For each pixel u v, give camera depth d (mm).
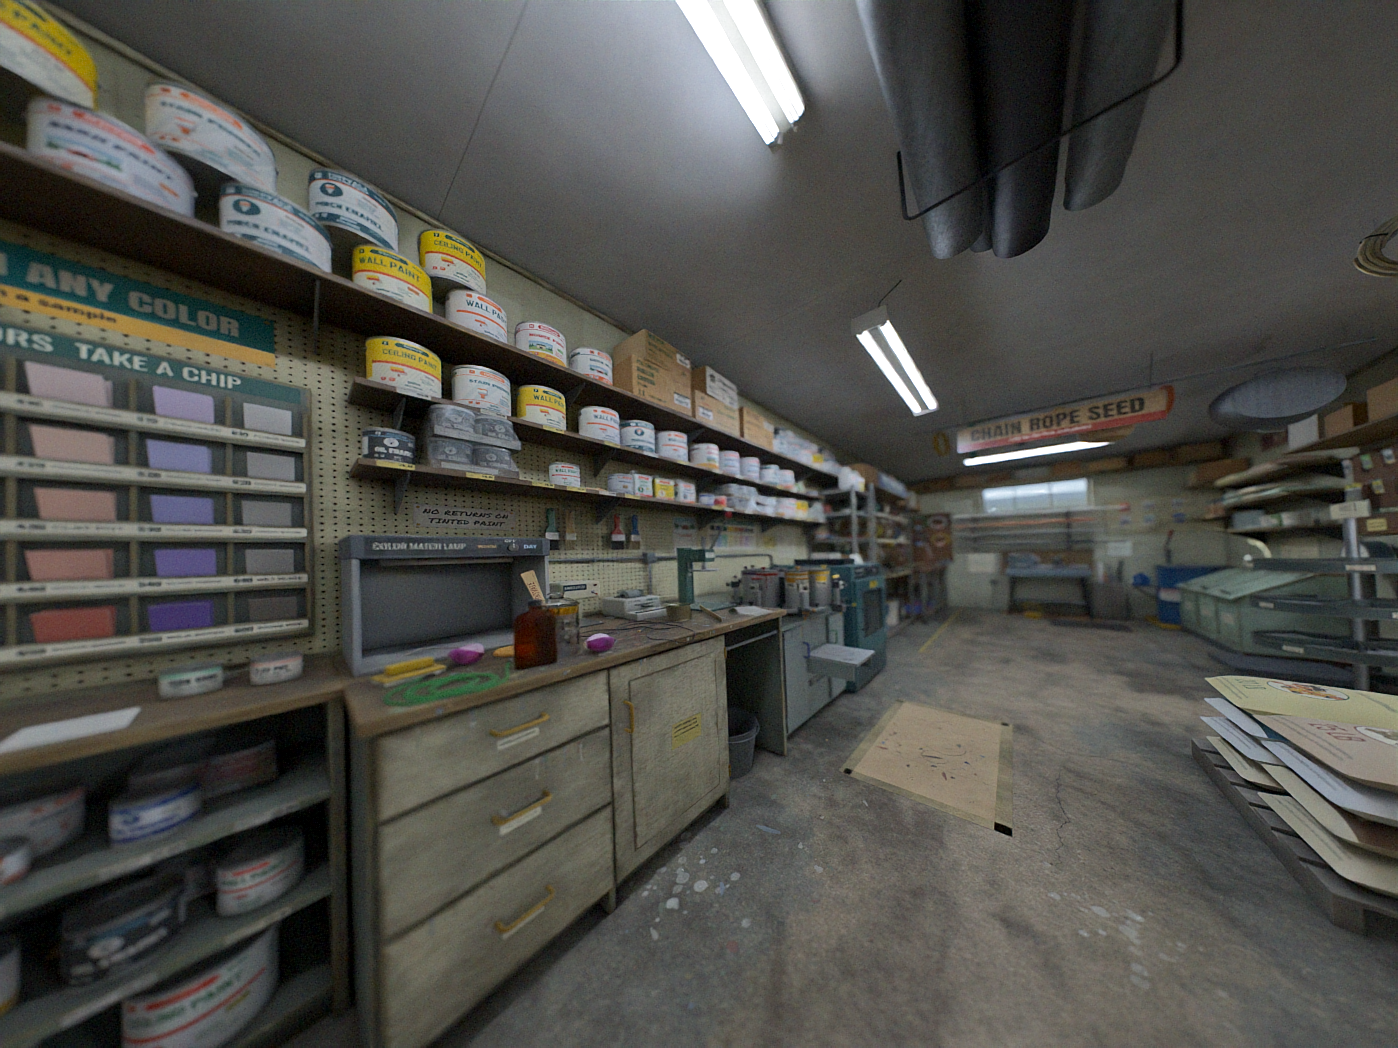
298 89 872
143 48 797
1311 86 909
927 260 1430
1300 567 2016
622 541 1675
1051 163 908
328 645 985
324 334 1004
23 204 659
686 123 958
